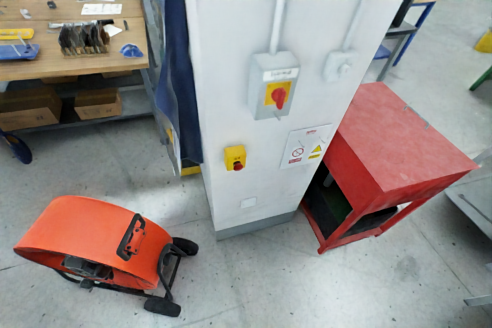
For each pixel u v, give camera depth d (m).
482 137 2.554
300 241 1.743
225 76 0.691
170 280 1.434
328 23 0.655
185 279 1.546
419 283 1.610
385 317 1.476
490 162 2.334
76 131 2.304
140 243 1.044
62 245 0.928
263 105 0.705
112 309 1.427
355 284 1.581
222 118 0.814
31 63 1.502
